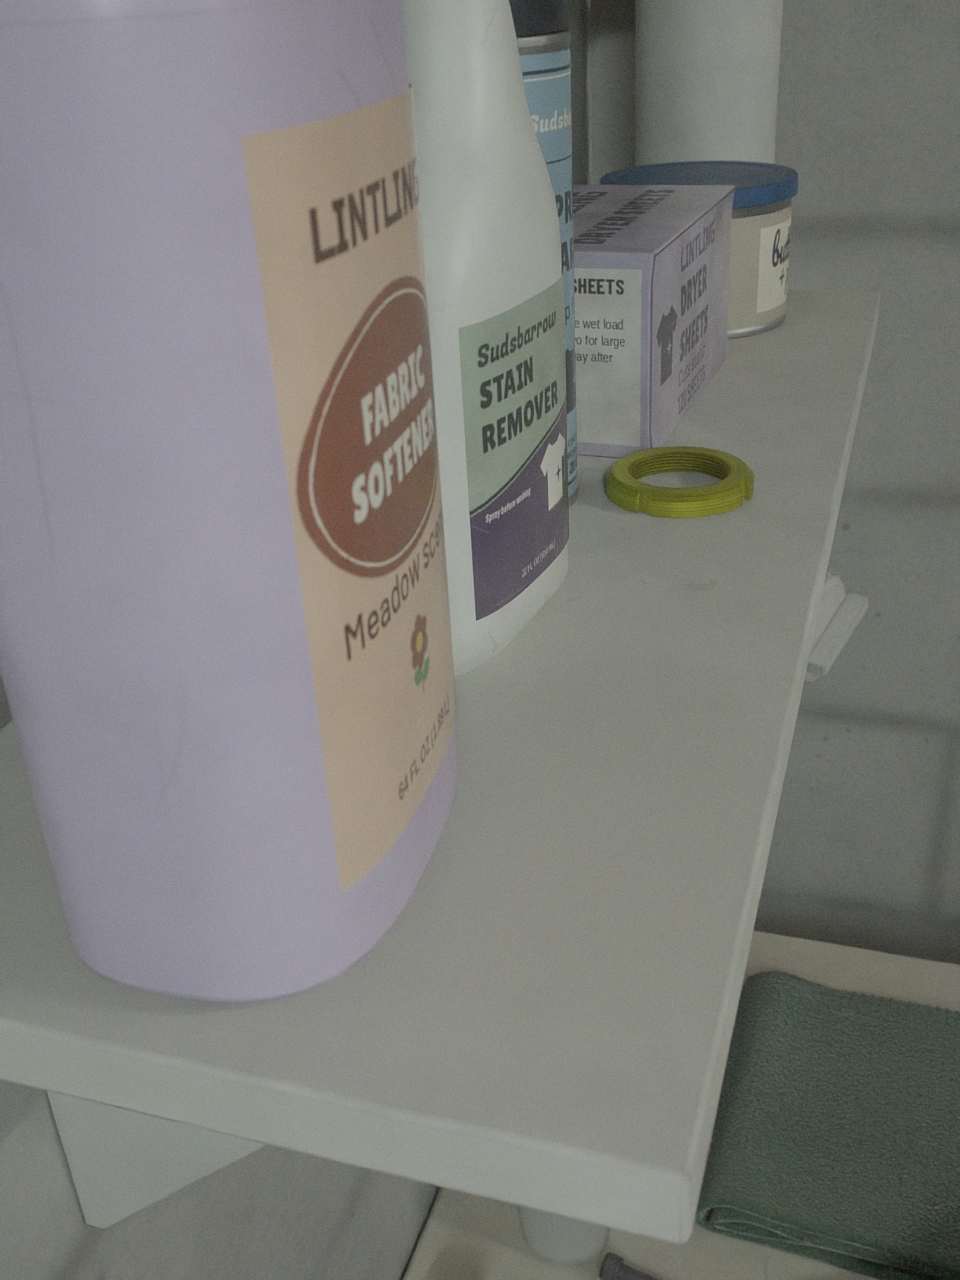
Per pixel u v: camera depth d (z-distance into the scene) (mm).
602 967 269
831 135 893
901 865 1153
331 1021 259
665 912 283
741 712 355
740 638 393
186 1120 259
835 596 915
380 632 246
